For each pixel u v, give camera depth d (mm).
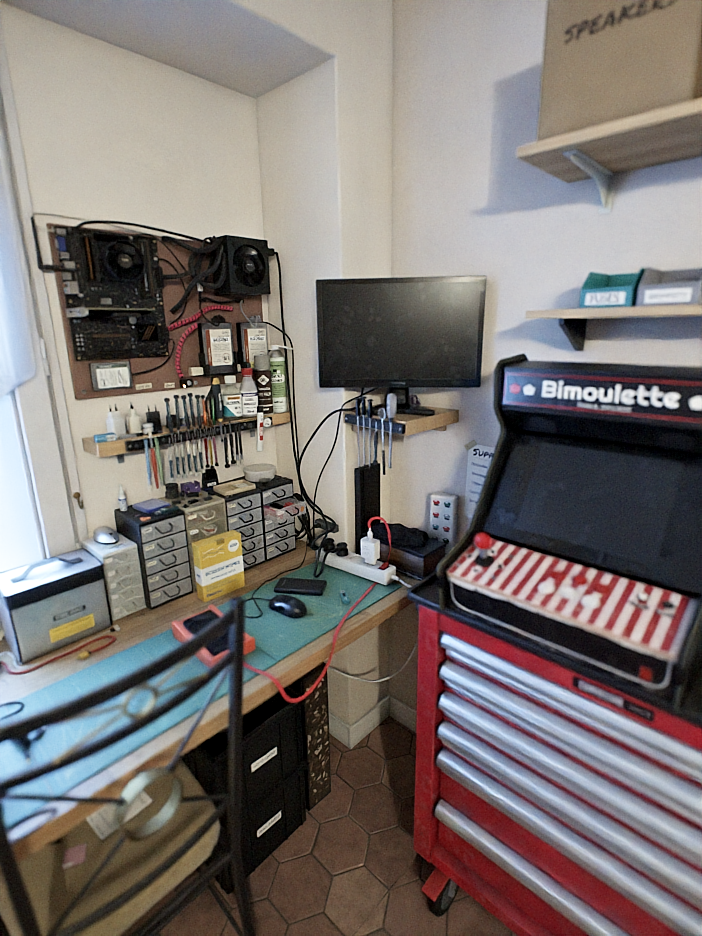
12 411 1162
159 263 1336
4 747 892
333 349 1378
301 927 1267
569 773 934
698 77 795
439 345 1350
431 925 1267
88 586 1197
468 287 1304
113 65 1191
